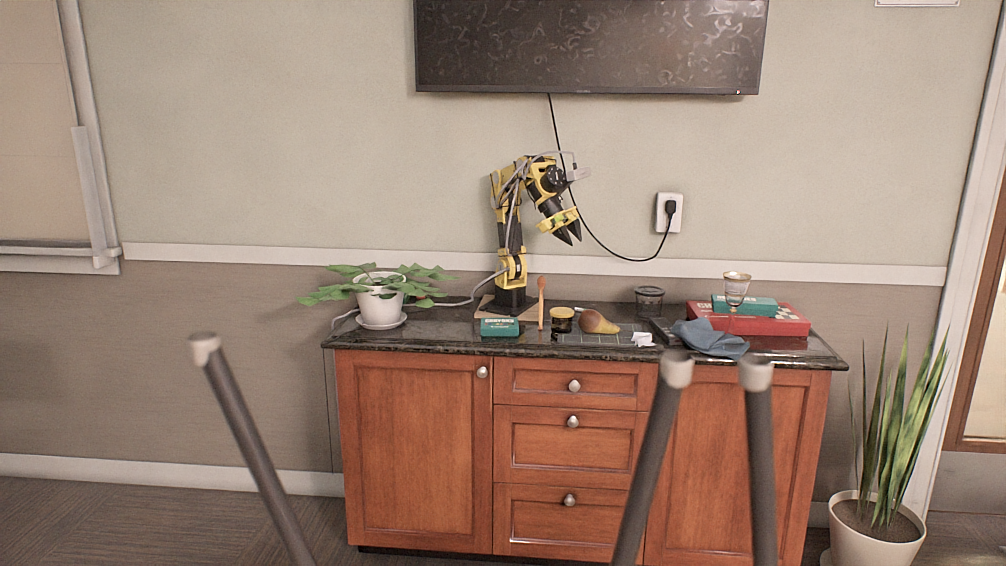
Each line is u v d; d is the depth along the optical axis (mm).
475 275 2135
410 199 2082
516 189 1812
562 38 1823
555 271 2099
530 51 1841
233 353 2298
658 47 1807
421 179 2060
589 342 1776
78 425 2445
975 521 2316
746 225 2009
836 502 2090
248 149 2083
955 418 2236
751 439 631
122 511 2334
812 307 2064
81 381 2388
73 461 2485
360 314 1936
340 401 1881
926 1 1788
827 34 1837
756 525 656
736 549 1911
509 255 1913
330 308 2215
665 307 2064
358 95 2003
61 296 2295
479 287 1958
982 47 1811
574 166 1691
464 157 2028
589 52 1827
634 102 1936
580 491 1894
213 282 2227
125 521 2282
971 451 2265
